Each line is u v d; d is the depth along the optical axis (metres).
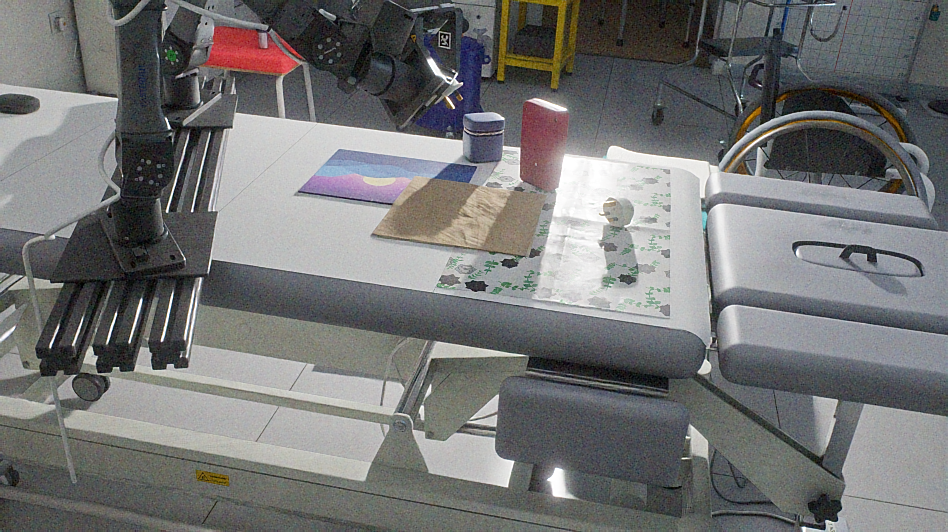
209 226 1.214
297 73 4.411
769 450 1.226
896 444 2.070
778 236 1.408
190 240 1.174
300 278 1.202
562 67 4.403
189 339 1.022
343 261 1.243
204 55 1.577
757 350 1.112
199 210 1.270
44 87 3.463
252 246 1.266
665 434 1.118
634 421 1.117
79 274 1.078
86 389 1.994
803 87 2.780
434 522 1.432
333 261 1.241
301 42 1.115
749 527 1.801
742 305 1.238
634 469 1.153
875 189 3.500
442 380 1.647
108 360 0.972
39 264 1.252
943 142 4.076
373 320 1.187
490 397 1.573
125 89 1.043
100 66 3.634
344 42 1.133
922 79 4.673
